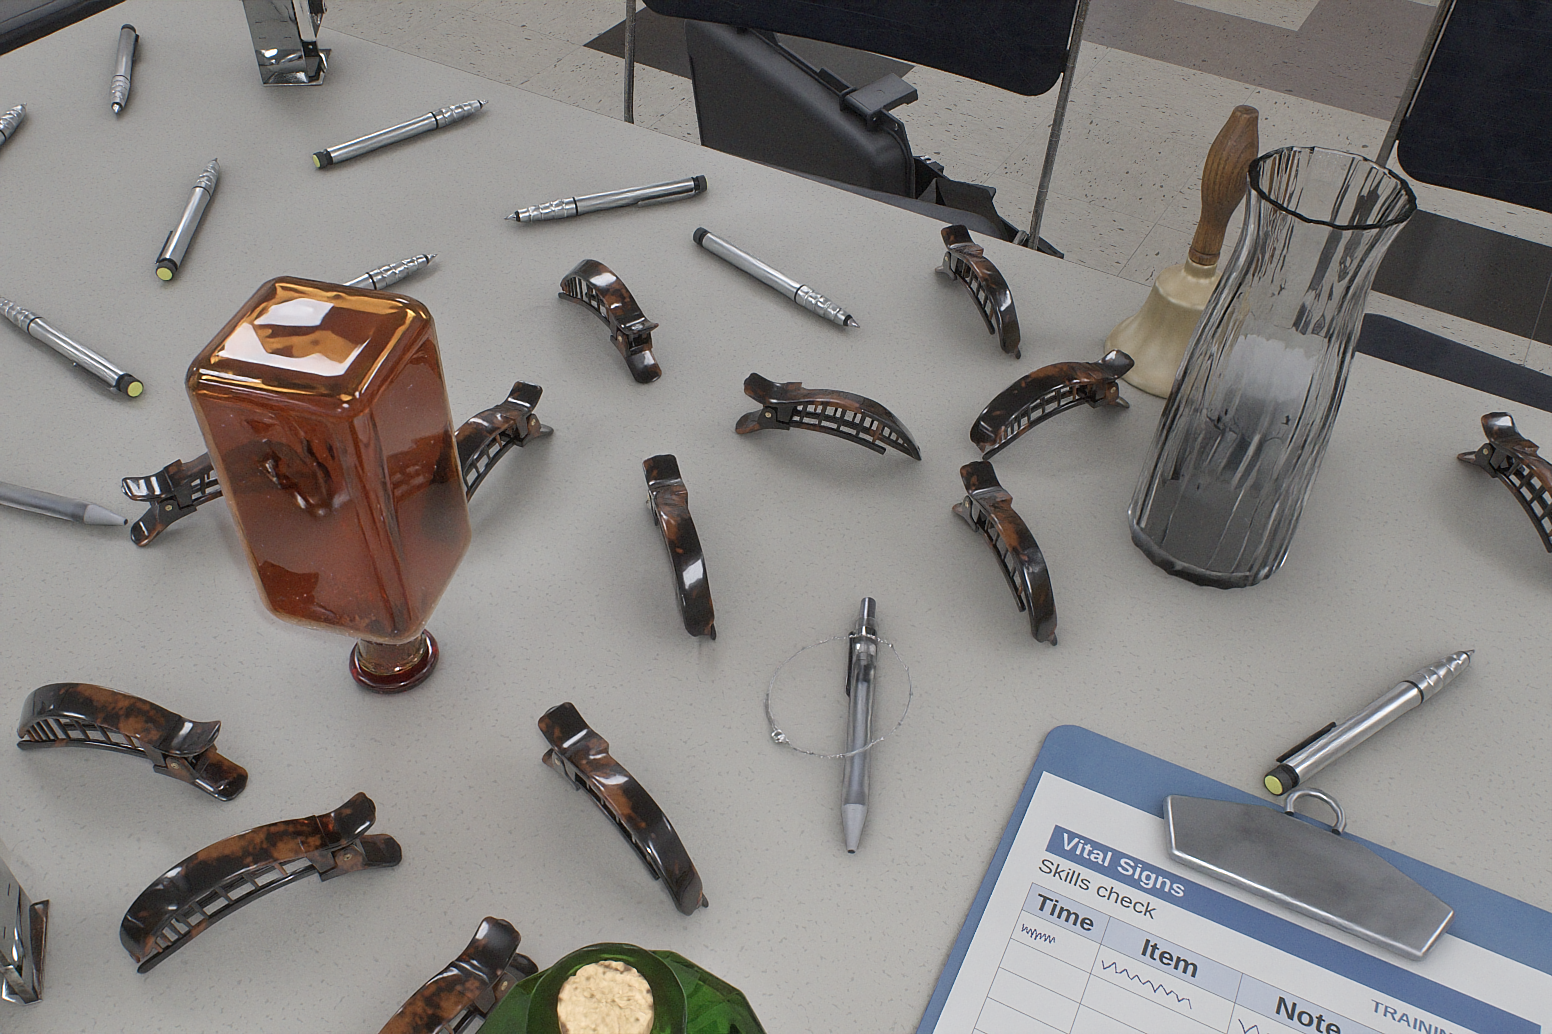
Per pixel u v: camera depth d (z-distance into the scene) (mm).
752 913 535
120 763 578
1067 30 1333
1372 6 2978
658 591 658
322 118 986
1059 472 728
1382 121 2593
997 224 2066
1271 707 616
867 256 874
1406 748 601
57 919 525
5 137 944
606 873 546
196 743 547
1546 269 2235
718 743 593
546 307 825
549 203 888
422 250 866
